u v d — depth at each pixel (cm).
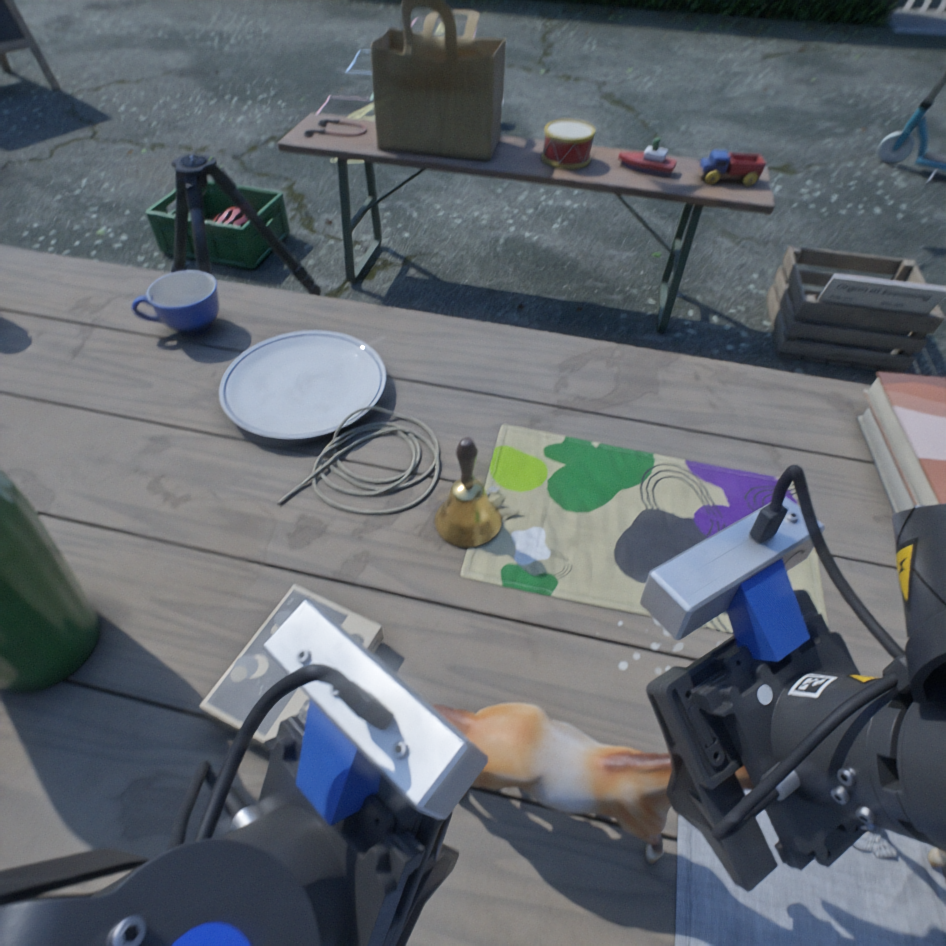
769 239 257.4
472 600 58.7
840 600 59.9
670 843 45.8
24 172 277.5
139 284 91.8
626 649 56.0
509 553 62.3
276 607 54.3
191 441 71.1
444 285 226.9
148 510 64.4
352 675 21.7
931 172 305.9
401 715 20.3
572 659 55.2
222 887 14.3
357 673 21.7
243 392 75.3
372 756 19.8
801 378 81.9
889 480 69.4
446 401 76.8
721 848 30.8
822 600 59.7
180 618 56.6
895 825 22.8
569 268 237.2
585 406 76.9
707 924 42.6
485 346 84.2
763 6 481.3
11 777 47.4
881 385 71.8
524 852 45.2
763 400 78.8
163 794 46.9
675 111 352.3
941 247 257.0
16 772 47.6
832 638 29.3
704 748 27.8
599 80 383.9
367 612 57.6
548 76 386.1
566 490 67.9
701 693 27.3
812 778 25.3
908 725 22.2
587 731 51.1
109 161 288.0
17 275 92.4
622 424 75.1
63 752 48.7
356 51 408.4
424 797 18.7
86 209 257.3
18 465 67.9
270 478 67.8
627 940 42.0
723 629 57.3
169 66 377.4
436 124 182.7
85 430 71.7
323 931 21.4
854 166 308.8
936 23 485.6
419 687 53.1
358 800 22.4
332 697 21.5
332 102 346.1
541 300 222.4
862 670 55.2
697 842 45.8
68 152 292.8
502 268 235.7
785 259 211.2
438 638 56.1
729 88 380.9
